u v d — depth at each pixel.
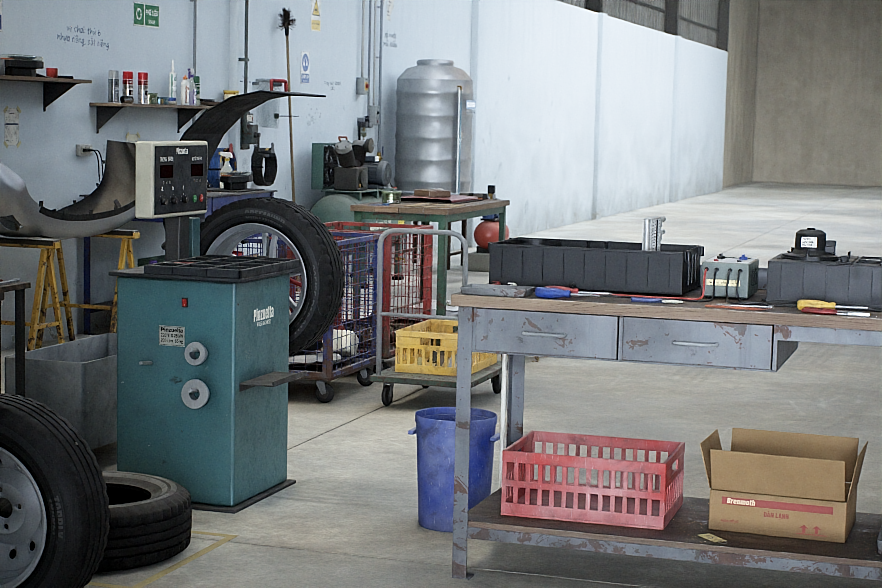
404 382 7.911
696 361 4.759
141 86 10.657
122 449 5.949
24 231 8.617
